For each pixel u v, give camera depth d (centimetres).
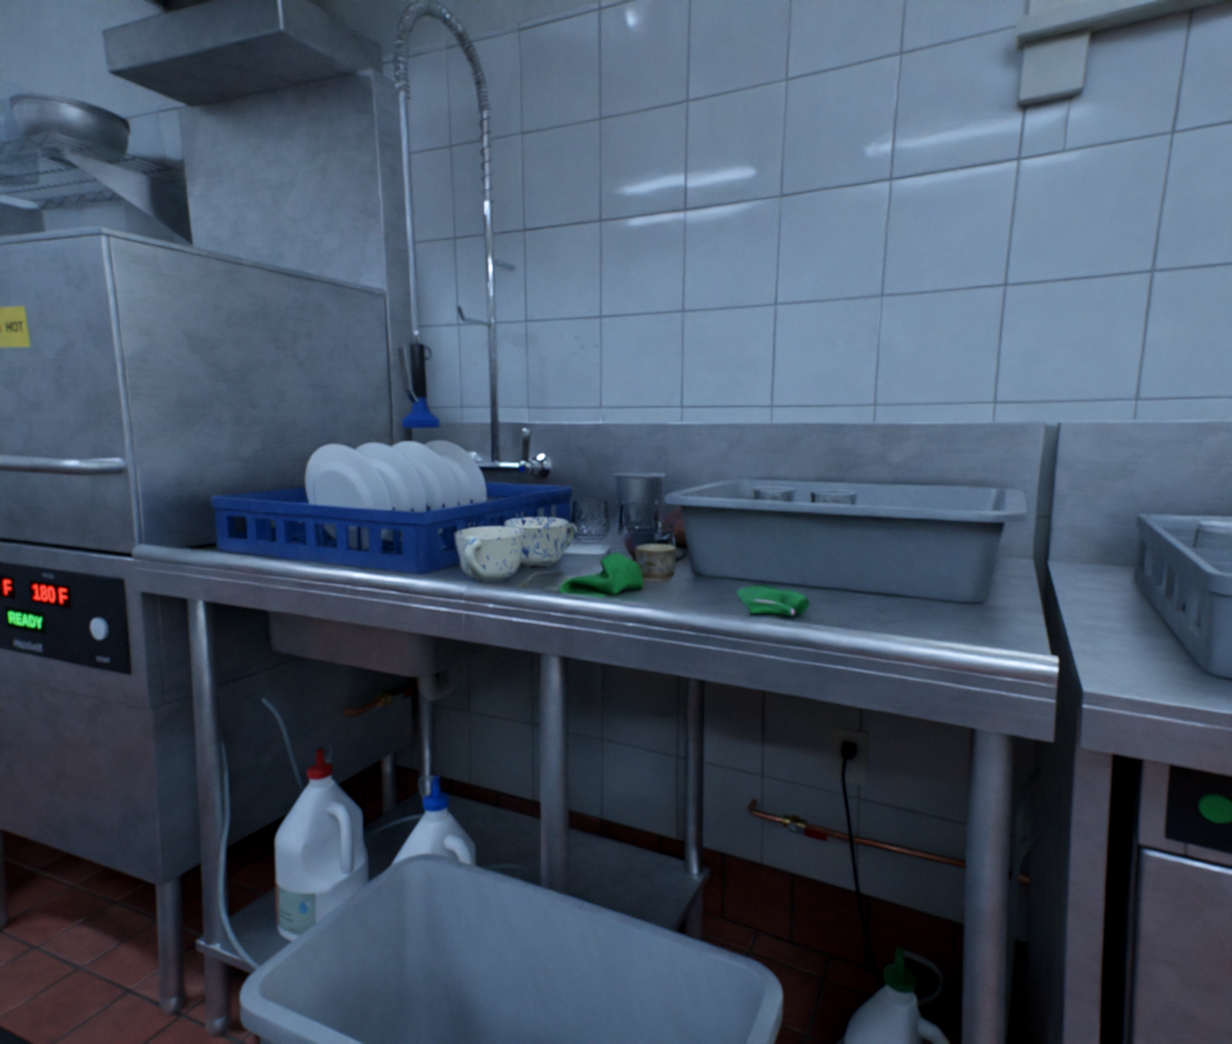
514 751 201.9
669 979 87.1
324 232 195.5
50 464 135.4
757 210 156.7
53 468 135.1
